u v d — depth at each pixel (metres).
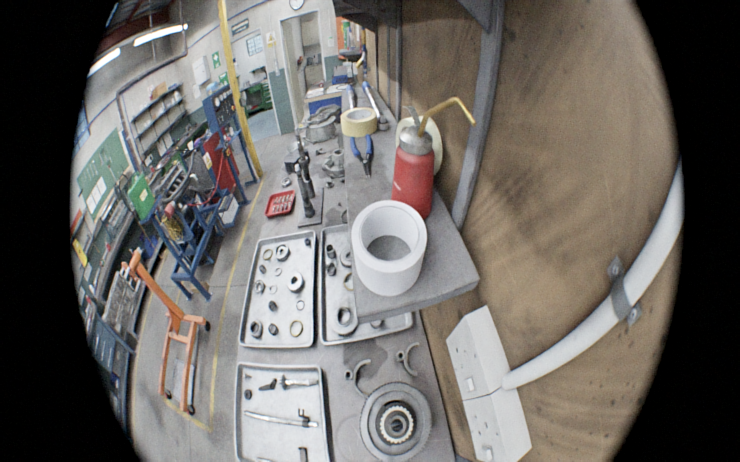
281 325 0.571
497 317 0.213
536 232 0.145
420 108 0.416
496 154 0.198
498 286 0.213
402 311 0.235
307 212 0.884
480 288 0.258
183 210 1.139
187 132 2.570
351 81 1.978
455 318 0.349
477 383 0.192
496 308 0.217
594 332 0.054
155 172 1.641
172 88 1.859
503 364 0.180
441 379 0.433
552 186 0.120
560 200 0.112
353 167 0.428
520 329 0.165
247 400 0.380
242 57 4.532
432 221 0.314
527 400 0.128
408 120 0.327
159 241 1.576
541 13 0.078
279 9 2.302
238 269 1.622
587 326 0.064
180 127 2.476
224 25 1.318
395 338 0.553
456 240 0.286
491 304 0.229
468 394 0.213
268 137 3.774
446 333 0.398
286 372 0.468
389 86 0.664
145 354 0.631
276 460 0.275
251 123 4.783
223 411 0.743
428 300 0.233
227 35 1.435
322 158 1.279
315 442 0.339
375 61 0.810
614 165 0.050
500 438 0.120
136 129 1.114
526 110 0.137
